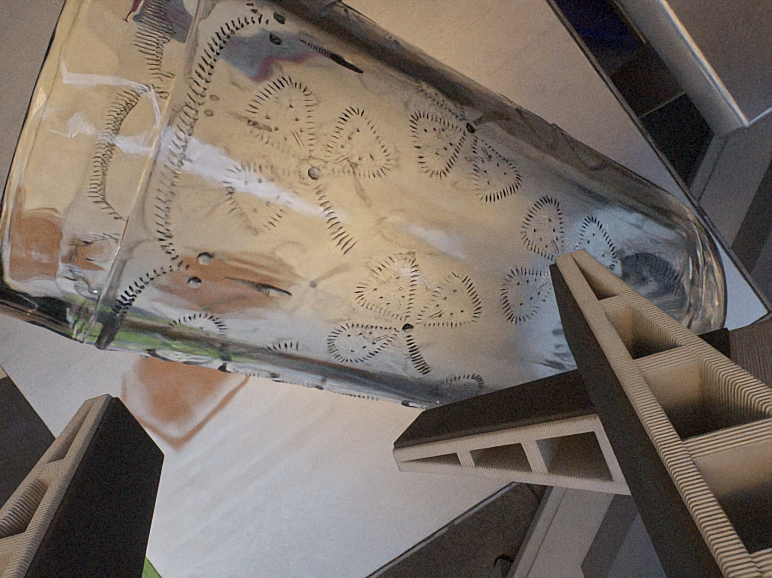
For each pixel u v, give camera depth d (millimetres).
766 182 927
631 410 64
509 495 1177
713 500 52
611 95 389
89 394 436
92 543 82
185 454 434
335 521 430
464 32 393
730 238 959
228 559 439
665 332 70
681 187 392
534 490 1172
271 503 432
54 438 440
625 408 64
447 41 394
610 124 391
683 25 326
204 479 435
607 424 79
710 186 954
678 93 400
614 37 704
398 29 396
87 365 434
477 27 392
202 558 440
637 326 76
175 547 441
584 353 80
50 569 74
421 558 1203
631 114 390
